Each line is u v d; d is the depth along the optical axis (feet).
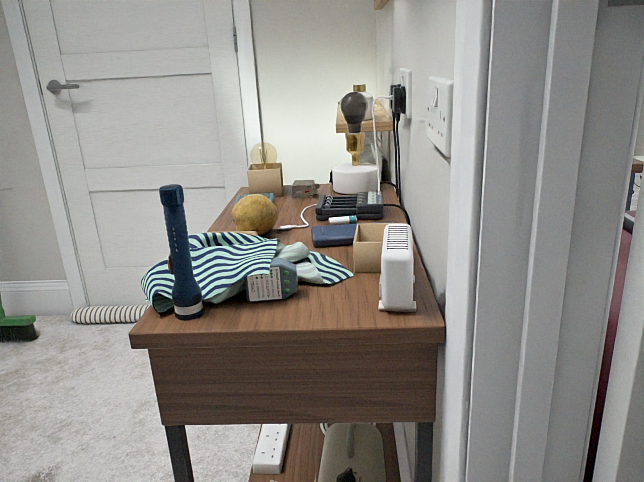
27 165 7.182
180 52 6.599
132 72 6.707
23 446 5.192
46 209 7.392
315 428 4.168
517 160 1.512
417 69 2.886
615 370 1.664
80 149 7.095
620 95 1.439
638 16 1.370
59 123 6.971
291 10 6.370
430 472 2.181
